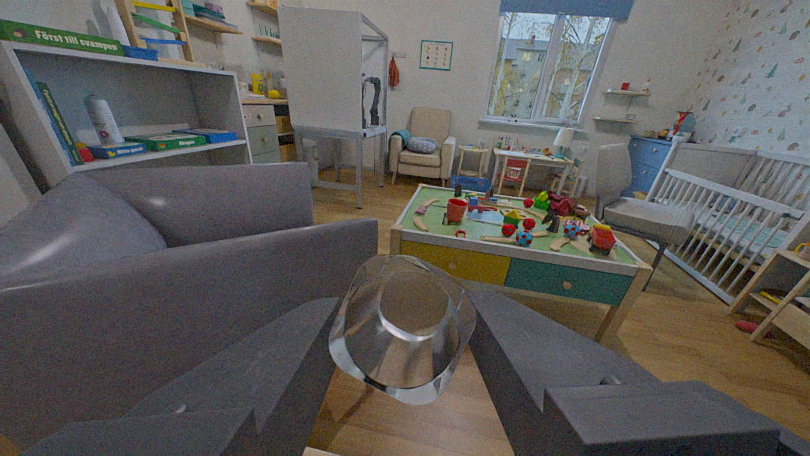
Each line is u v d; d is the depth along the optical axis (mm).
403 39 3402
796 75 2115
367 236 697
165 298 488
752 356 1361
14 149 788
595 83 3243
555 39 3128
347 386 1039
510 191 3675
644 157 3077
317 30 2014
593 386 56
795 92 2104
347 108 2225
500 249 1170
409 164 3253
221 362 79
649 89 3197
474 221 1424
